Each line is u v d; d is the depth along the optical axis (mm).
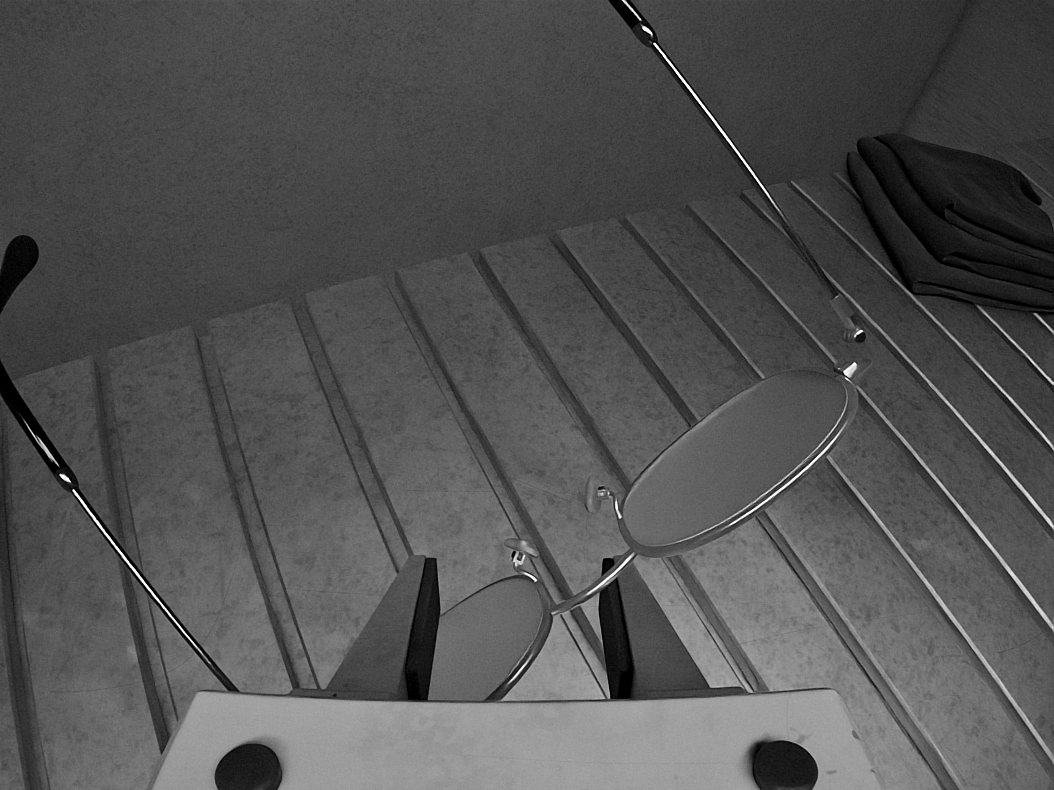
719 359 407
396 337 380
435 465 333
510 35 772
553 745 60
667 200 1168
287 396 344
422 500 320
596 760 58
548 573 320
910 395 415
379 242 939
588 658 297
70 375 330
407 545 306
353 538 303
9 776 214
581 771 57
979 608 326
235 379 346
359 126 777
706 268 459
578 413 377
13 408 103
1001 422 414
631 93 934
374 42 700
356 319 384
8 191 610
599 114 939
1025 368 454
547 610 114
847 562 333
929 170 519
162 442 316
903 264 485
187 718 59
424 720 62
